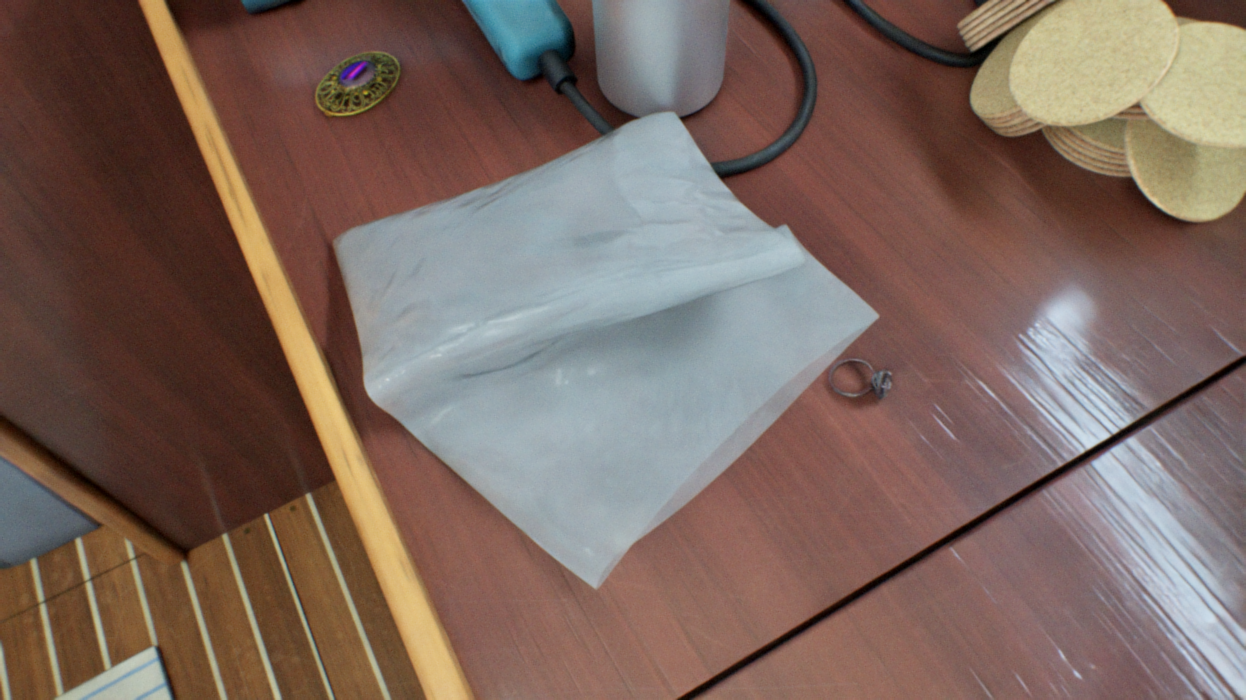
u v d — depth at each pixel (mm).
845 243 413
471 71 481
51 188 655
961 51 480
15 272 693
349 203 433
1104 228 415
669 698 310
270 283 371
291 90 476
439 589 332
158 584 1091
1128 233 413
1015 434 360
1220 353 378
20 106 599
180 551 1094
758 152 435
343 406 354
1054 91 391
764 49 485
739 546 338
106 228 704
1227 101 380
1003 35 486
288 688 1023
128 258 736
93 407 844
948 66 474
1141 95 366
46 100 605
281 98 473
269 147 454
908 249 411
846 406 369
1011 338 384
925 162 439
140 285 763
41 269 702
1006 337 384
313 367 350
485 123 460
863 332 387
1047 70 396
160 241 739
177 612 1072
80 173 658
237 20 508
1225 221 415
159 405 887
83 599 1083
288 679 1029
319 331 394
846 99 463
